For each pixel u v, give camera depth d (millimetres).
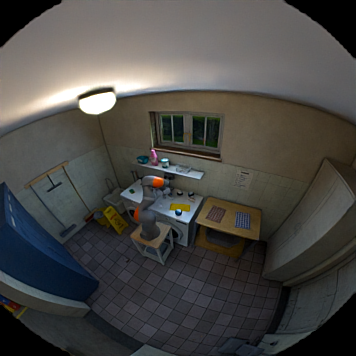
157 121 1908
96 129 2287
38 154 1476
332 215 638
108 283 1537
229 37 75
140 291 1472
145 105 1671
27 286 495
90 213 2561
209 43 97
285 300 985
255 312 988
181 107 1476
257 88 489
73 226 2211
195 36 82
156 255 1849
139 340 746
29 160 1364
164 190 1952
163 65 201
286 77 175
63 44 51
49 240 1349
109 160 2788
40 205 1624
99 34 57
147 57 146
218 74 284
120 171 2865
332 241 615
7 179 1081
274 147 1222
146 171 2435
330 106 317
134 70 218
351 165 738
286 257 1102
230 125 1340
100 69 164
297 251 950
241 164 1530
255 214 1646
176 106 1496
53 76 118
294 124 984
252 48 90
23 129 1156
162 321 1062
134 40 84
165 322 1048
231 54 125
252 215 1639
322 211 803
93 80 234
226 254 1808
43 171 1607
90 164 2394
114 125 2160
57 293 817
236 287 1423
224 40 84
